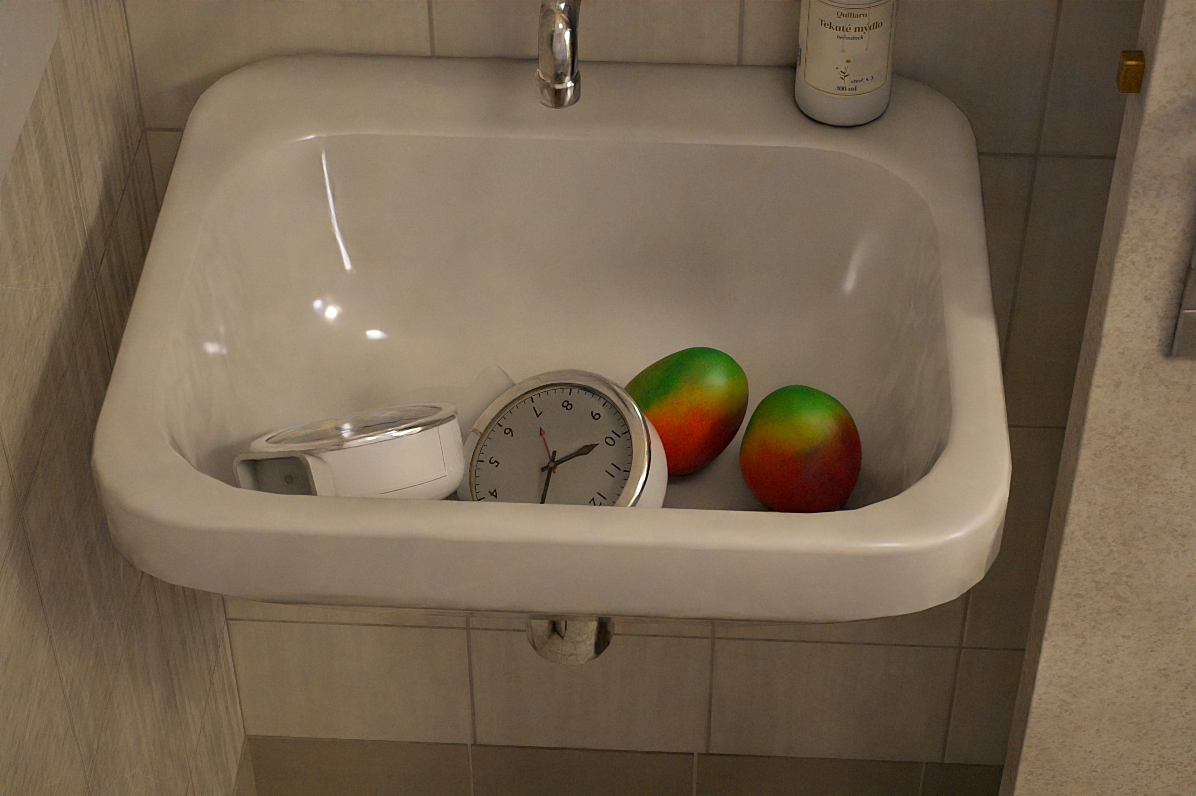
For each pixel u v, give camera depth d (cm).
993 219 161.9
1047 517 181.5
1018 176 159.3
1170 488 139.3
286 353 150.2
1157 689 151.8
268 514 124.6
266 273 149.7
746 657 194.6
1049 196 160.3
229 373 143.1
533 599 126.6
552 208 150.9
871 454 142.8
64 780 145.8
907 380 141.0
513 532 123.6
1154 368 132.8
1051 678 151.3
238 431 142.6
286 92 151.8
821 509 139.7
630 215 150.8
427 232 152.2
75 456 145.8
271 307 150.3
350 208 151.4
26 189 133.2
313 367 151.3
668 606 126.4
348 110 150.3
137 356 133.6
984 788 204.2
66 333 142.7
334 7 153.0
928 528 123.6
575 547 123.7
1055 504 144.7
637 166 149.1
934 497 125.2
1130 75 120.9
